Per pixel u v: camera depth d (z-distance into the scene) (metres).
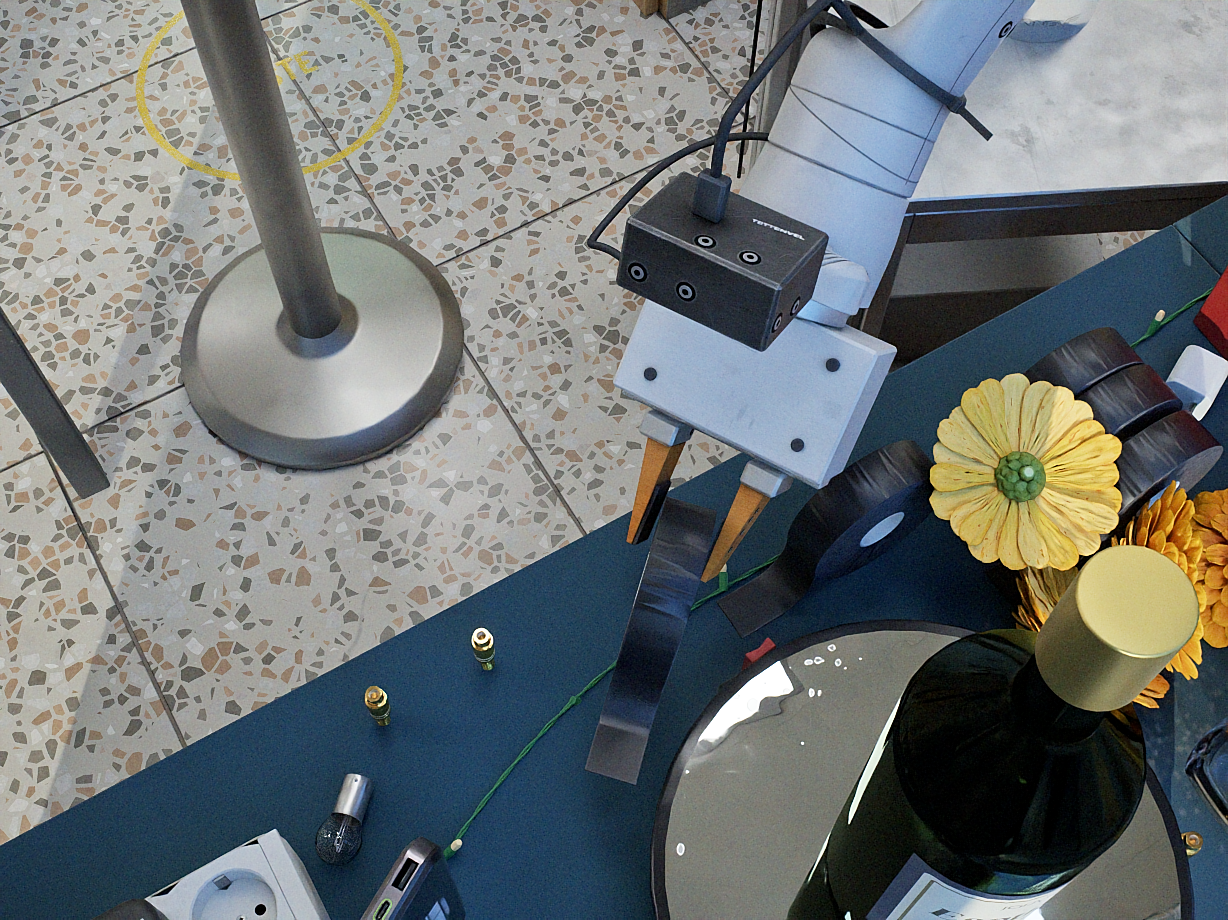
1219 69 1.058
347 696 0.786
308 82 1.660
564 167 1.606
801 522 0.770
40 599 1.372
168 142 1.620
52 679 1.337
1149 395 0.777
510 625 0.805
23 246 1.556
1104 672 0.418
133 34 1.692
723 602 0.810
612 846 0.750
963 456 0.765
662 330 0.697
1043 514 0.764
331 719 0.780
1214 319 0.875
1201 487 0.844
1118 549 0.418
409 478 1.431
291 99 1.649
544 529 1.406
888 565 0.822
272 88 1.157
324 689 0.788
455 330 1.487
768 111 1.388
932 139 0.660
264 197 1.248
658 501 0.732
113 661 1.345
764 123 1.404
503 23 1.701
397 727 0.778
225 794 0.762
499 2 1.716
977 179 1.012
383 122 1.633
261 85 1.142
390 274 1.502
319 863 0.746
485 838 0.752
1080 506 0.762
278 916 0.693
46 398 1.273
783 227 0.577
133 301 1.524
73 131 1.627
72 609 1.368
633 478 1.431
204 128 1.629
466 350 1.501
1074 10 1.046
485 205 1.582
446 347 1.472
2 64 1.671
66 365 1.489
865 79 0.638
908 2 1.087
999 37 0.648
